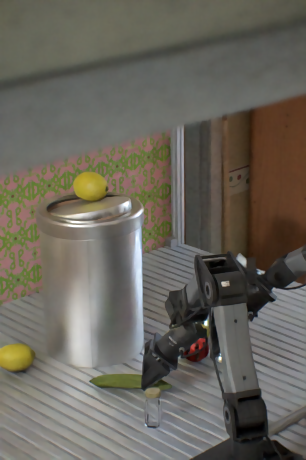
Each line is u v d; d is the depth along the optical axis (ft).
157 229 11.419
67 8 2.083
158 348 8.417
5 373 8.983
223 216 12.962
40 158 2.086
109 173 10.735
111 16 2.167
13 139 2.016
